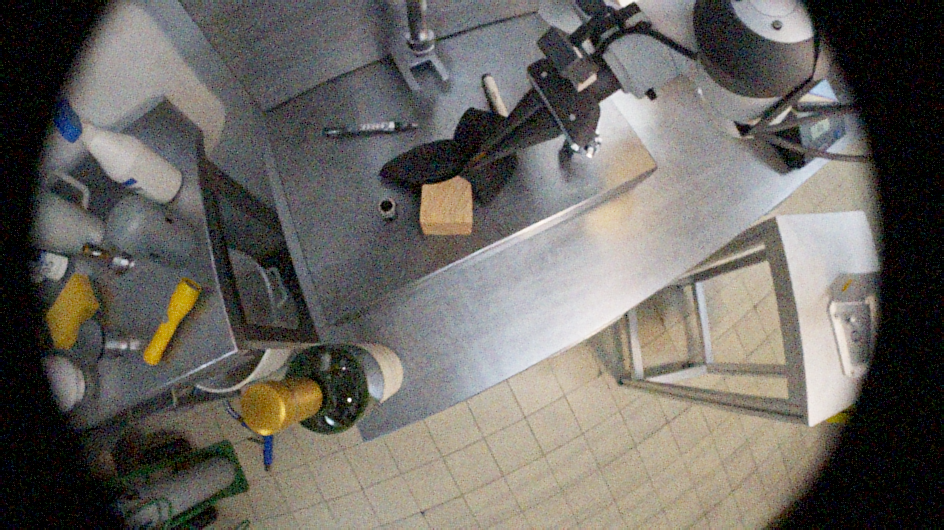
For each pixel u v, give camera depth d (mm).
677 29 243
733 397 641
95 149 367
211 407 1250
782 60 142
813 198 1496
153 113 498
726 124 252
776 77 151
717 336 1315
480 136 422
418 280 423
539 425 1246
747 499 1105
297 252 494
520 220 441
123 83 463
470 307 473
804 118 202
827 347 452
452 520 1148
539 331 464
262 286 1183
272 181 525
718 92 215
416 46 413
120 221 376
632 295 475
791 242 507
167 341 461
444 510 1160
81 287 458
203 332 481
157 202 527
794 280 488
